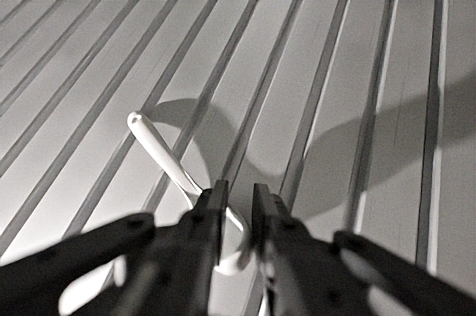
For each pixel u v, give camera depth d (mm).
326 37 163
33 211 128
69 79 167
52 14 203
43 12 198
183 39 173
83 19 197
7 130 151
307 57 157
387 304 99
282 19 173
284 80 151
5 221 126
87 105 154
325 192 120
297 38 164
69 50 177
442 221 110
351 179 123
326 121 136
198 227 55
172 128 142
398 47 154
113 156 138
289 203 125
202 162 132
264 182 124
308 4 178
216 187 90
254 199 96
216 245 67
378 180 120
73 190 131
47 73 169
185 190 115
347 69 150
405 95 139
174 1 200
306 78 150
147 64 165
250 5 188
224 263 77
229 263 77
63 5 200
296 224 59
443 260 104
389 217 113
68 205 127
